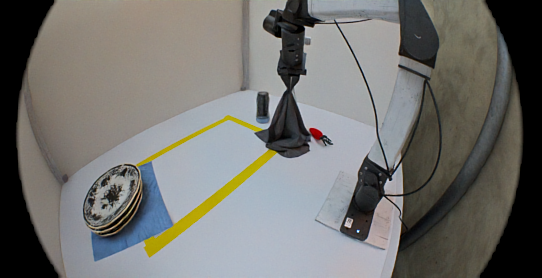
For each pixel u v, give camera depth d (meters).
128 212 0.234
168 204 0.329
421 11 0.094
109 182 0.303
